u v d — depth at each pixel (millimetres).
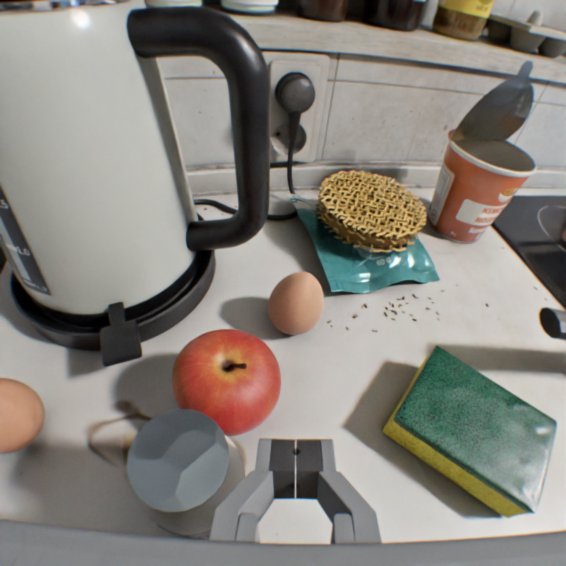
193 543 83
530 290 341
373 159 421
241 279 310
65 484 185
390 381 256
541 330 304
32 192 164
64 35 129
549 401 253
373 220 304
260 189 217
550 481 211
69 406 217
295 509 191
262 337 272
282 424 226
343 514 97
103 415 216
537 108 407
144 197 201
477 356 278
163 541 83
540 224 424
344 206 314
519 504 174
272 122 339
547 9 415
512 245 386
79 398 221
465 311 311
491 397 215
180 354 193
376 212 311
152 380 237
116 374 237
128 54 155
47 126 146
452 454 191
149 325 247
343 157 409
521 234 402
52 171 159
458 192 336
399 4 311
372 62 326
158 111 189
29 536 81
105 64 146
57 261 195
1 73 126
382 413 238
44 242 185
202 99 320
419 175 444
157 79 183
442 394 216
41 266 198
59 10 123
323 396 243
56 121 146
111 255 205
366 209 313
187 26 147
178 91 308
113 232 197
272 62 296
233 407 175
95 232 191
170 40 152
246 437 218
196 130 342
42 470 188
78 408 217
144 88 172
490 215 343
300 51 305
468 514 195
